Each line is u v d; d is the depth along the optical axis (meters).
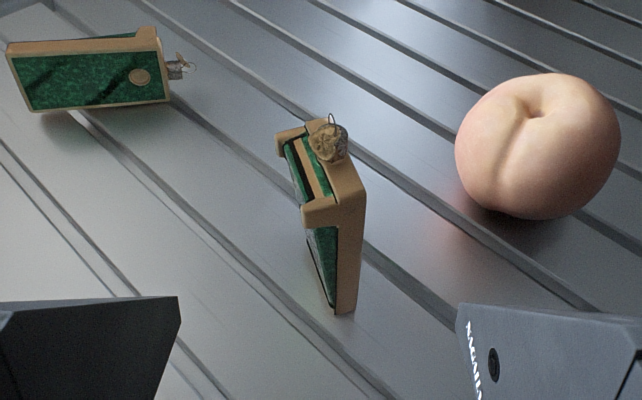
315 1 0.450
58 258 0.282
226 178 0.318
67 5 0.439
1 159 0.344
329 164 0.200
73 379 0.095
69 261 0.281
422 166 0.324
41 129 0.345
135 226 0.295
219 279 0.274
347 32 0.415
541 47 0.403
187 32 0.418
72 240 0.304
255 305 0.265
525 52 0.399
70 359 0.094
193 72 0.355
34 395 0.082
